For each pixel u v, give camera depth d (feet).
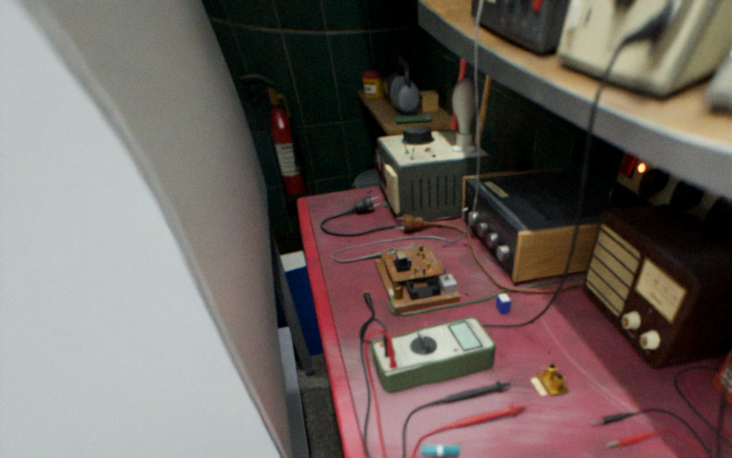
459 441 1.815
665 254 1.764
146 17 1.479
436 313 2.407
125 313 1.146
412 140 3.111
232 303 1.483
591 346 2.180
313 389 5.873
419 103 5.760
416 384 2.017
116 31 1.125
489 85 3.821
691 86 1.336
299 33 6.121
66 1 0.933
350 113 6.808
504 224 2.468
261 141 6.784
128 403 1.377
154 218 0.993
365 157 7.398
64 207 0.952
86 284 1.064
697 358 2.016
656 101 1.321
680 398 1.932
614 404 1.919
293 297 5.515
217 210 1.540
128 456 1.554
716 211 1.962
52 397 1.279
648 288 1.914
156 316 1.182
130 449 1.531
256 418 1.595
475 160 2.914
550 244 2.386
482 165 2.953
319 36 6.170
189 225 1.124
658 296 1.864
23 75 0.850
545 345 2.197
